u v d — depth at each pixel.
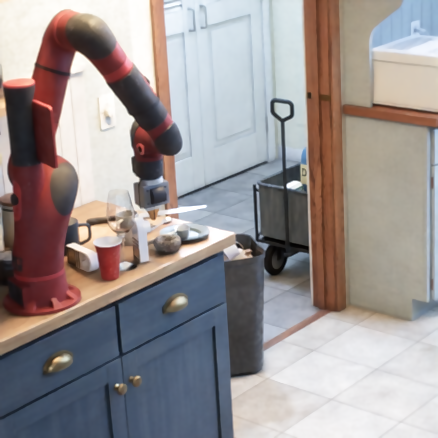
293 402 4.673
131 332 3.552
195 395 3.842
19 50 3.816
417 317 5.331
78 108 4.035
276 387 4.796
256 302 4.799
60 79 3.413
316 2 5.022
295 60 7.378
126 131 4.239
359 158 5.234
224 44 7.105
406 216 5.162
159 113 3.417
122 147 4.237
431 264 5.182
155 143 3.471
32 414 3.308
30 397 3.291
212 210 6.813
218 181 7.299
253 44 7.298
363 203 5.289
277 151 7.659
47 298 3.306
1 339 3.153
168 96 4.346
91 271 3.562
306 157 5.301
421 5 5.512
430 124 4.938
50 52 3.396
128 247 3.731
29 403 3.302
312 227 5.385
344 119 5.232
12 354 3.216
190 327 3.753
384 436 4.397
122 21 4.133
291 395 4.727
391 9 4.920
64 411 3.410
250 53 7.308
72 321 3.391
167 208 4.448
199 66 6.966
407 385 4.752
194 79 6.953
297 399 4.694
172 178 4.438
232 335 4.816
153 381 3.677
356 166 5.257
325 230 5.342
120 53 3.306
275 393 4.750
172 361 3.728
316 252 5.411
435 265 5.175
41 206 3.246
